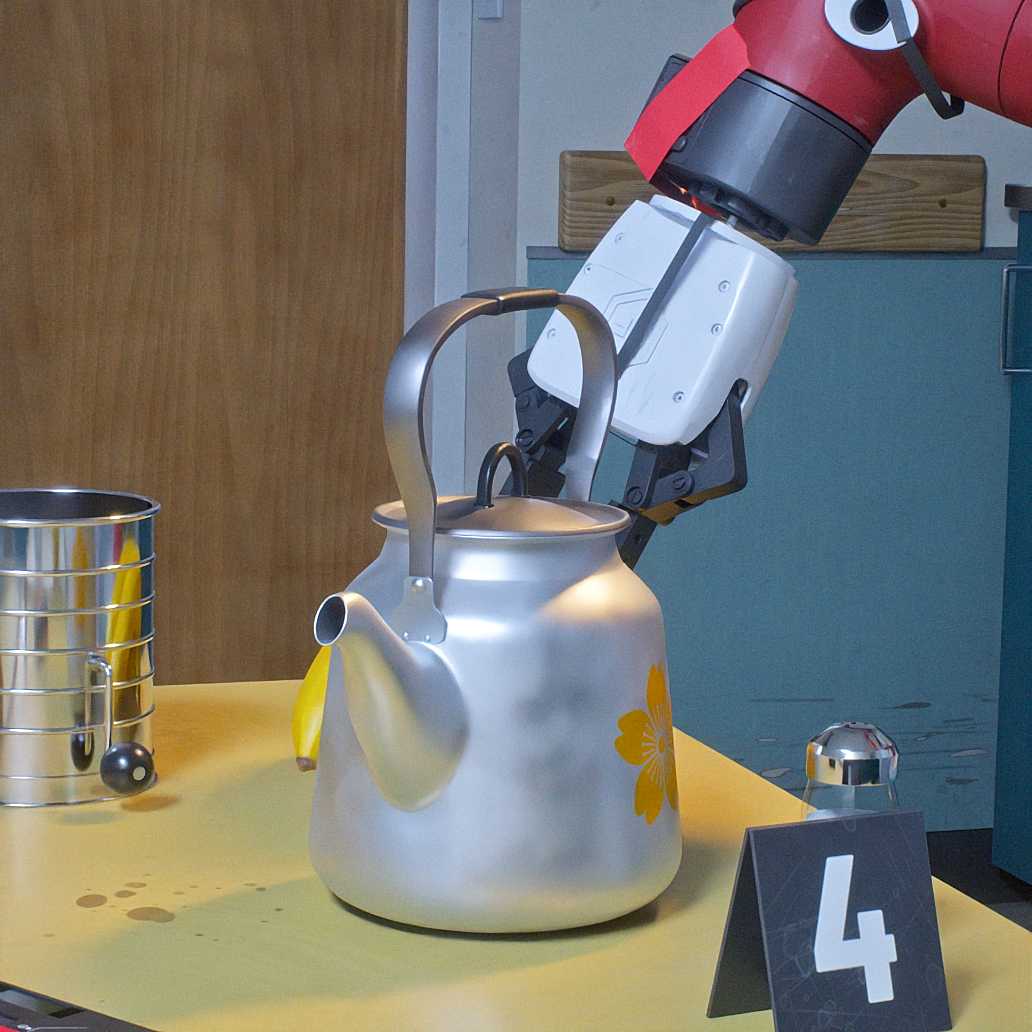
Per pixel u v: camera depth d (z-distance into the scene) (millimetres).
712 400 1356
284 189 3903
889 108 1377
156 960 1100
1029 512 3841
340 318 3949
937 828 3981
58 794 1330
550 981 1084
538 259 3705
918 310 3871
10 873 1217
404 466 1101
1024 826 3875
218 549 3940
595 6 3691
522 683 1112
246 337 3913
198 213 3872
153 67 3829
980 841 4006
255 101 3875
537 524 1141
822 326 3833
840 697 3911
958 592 3943
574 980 1086
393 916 1135
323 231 3926
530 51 3674
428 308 3913
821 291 3826
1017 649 3881
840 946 1021
